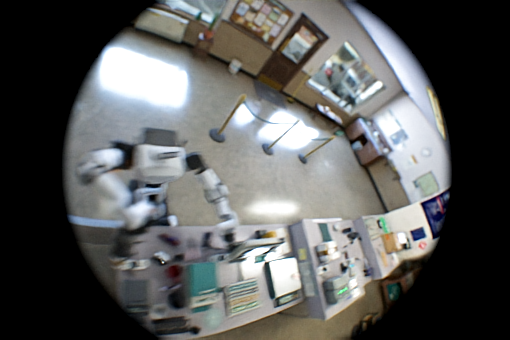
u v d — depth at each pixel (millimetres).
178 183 2278
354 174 6095
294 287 1417
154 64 3064
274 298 1290
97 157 576
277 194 3272
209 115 3255
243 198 2772
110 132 2035
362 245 2397
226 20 3634
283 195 3355
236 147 3253
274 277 1363
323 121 6893
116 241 652
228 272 1245
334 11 3648
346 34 4214
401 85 6014
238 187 2821
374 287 3638
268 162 3585
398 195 6010
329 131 6722
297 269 1530
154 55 3183
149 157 922
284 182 3567
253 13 3572
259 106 4502
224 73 4332
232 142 3257
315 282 1441
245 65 4741
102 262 1400
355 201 5092
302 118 5766
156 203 1391
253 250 1098
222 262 1258
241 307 1131
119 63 2589
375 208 5824
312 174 4366
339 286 1377
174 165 995
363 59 5132
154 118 2528
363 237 2409
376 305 3371
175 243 1105
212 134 3019
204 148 2810
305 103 6364
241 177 2963
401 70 3976
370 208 5548
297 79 5398
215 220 2326
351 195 5120
